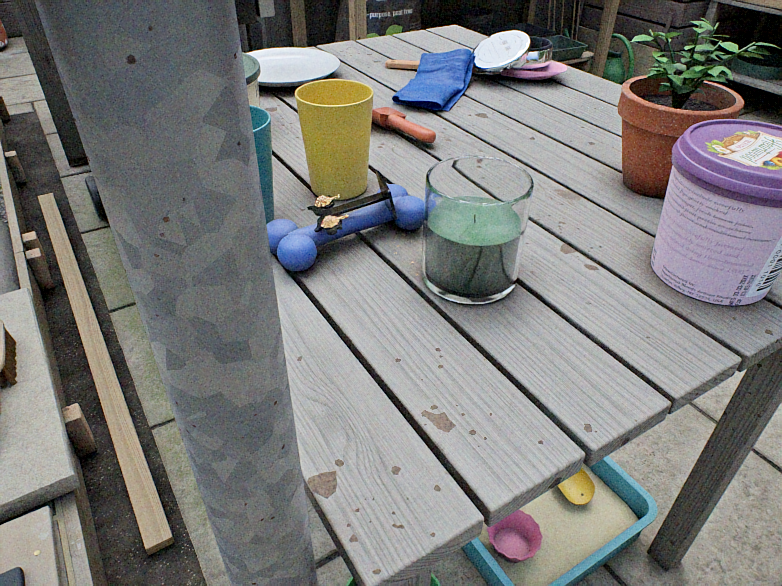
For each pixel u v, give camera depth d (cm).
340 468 33.6
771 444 123.8
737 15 286.3
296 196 59.1
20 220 178.2
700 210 42.5
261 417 19.7
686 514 93.1
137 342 146.6
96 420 127.7
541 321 44.1
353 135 54.2
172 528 107.9
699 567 102.7
